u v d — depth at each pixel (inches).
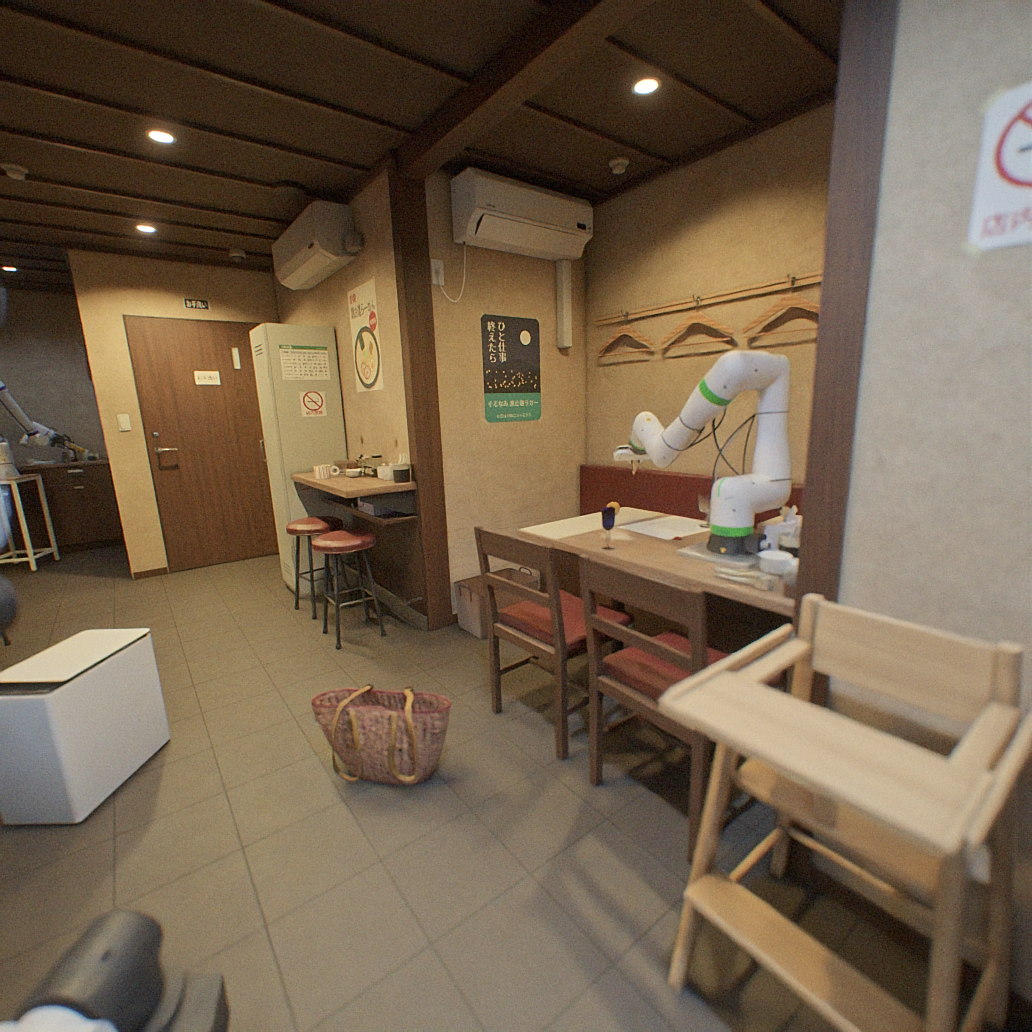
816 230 87.35
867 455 43.34
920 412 40.05
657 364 116.52
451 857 57.75
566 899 52.39
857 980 33.42
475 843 59.50
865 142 39.80
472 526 119.98
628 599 55.82
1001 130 34.24
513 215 103.96
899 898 44.55
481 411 116.84
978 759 29.53
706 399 67.81
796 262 90.57
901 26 37.46
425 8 63.18
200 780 71.32
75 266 143.11
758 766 40.83
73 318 199.17
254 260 163.33
